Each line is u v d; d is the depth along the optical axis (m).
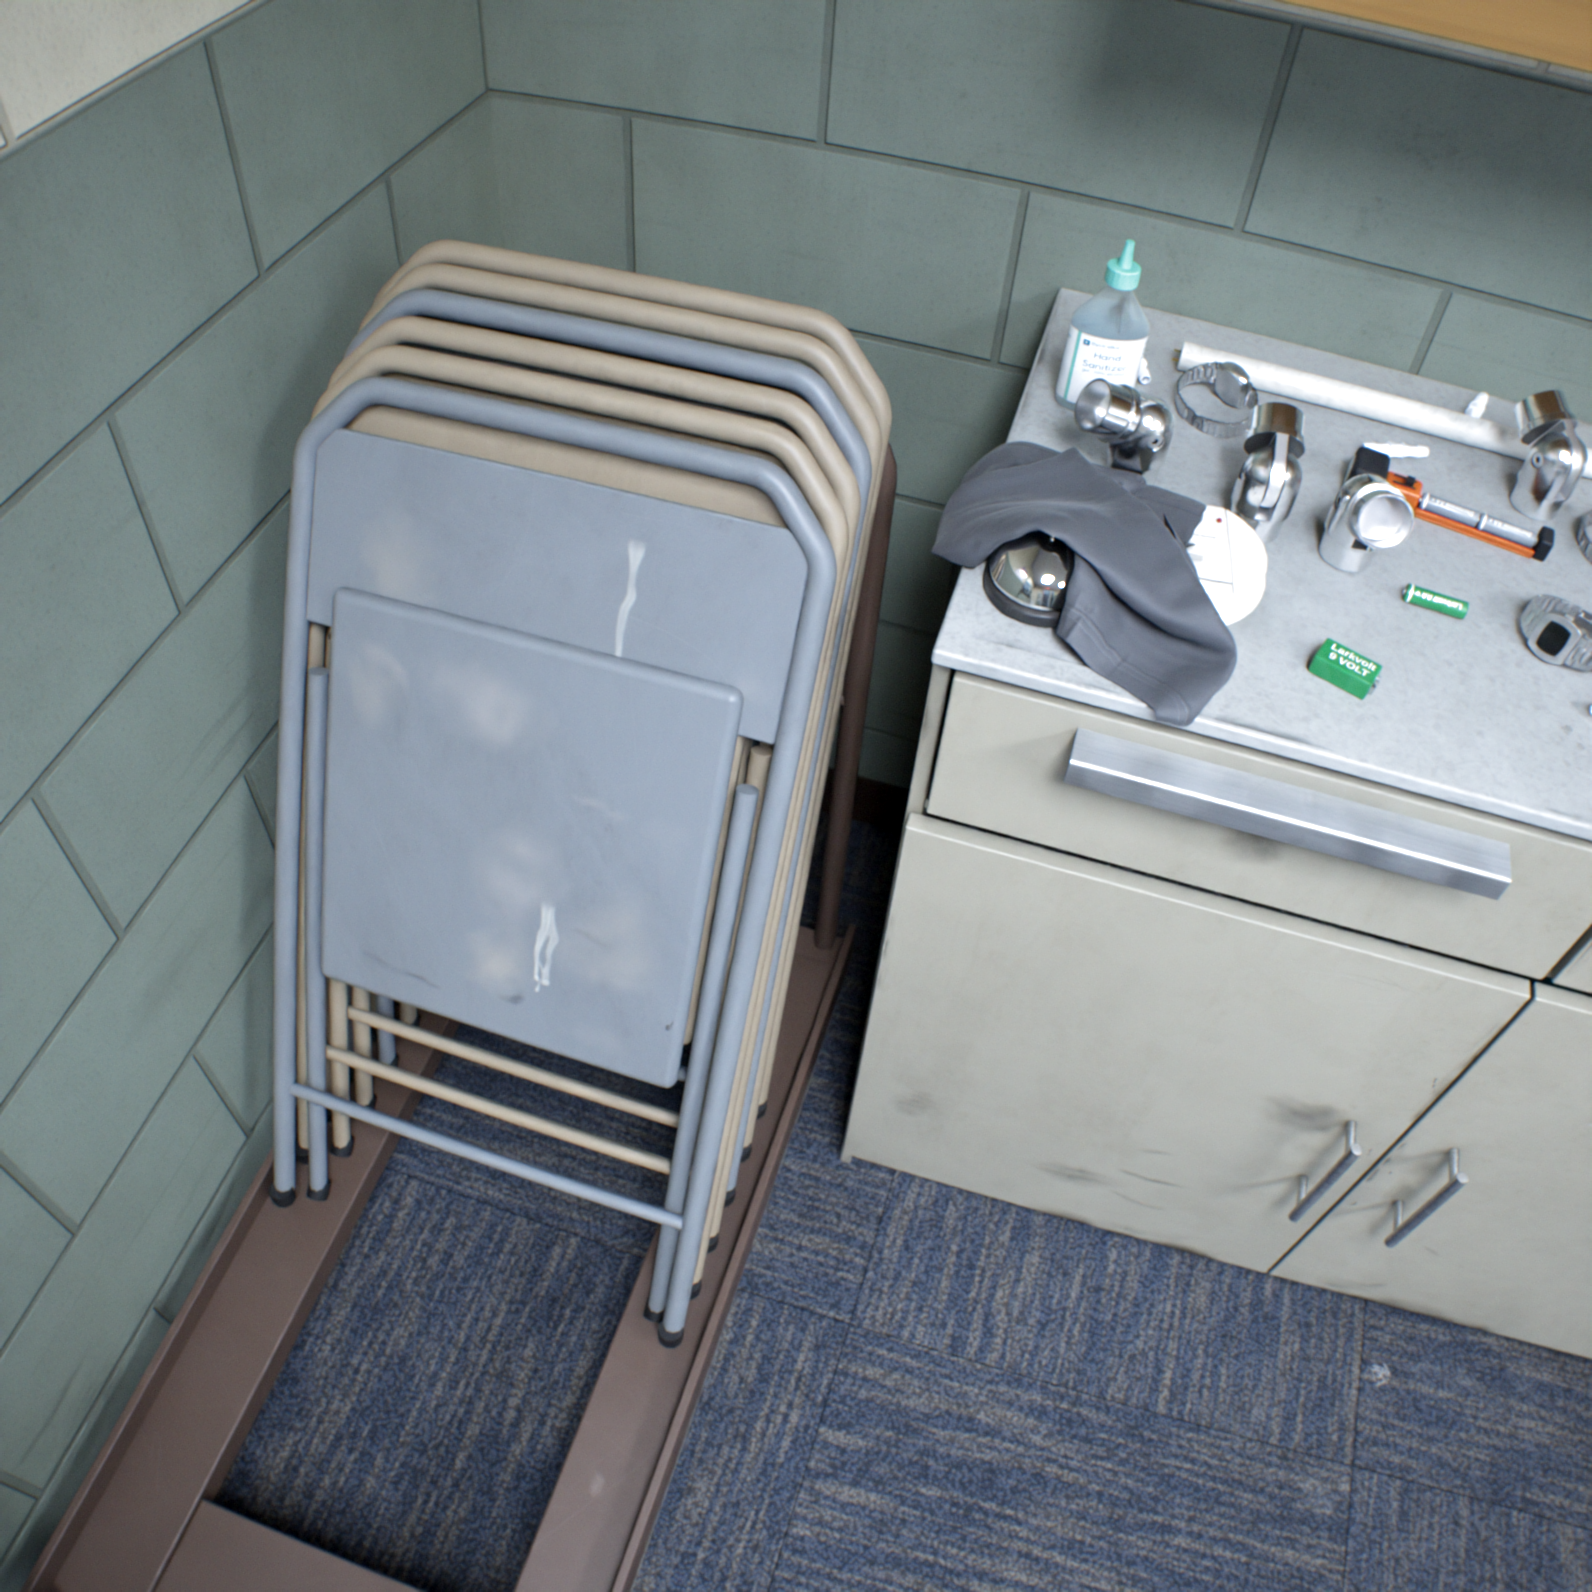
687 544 0.996
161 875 1.122
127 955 1.099
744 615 1.005
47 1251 1.075
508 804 1.099
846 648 1.137
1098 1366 1.489
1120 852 1.026
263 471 1.112
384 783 1.121
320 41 1.001
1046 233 1.237
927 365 1.387
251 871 1.271
